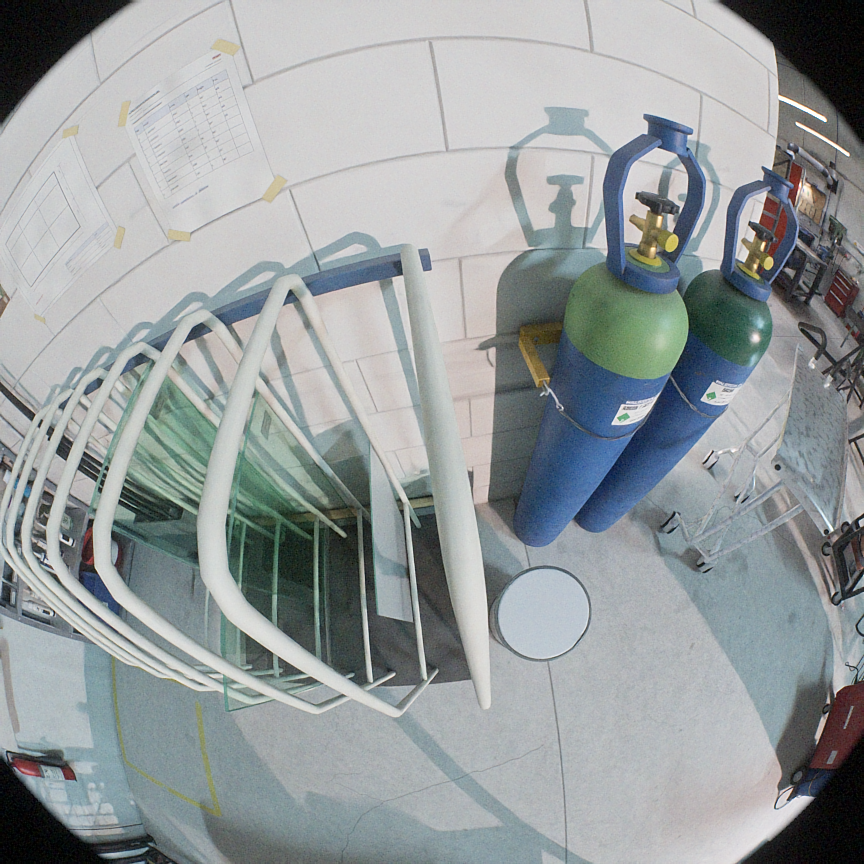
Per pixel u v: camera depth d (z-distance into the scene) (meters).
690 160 0.216
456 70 0.240
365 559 1.333
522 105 0.286
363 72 0.233
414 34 0.183
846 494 0.927
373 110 0.289
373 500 0.736
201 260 0.434
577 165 0.367
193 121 0.222
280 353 0.656
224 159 0.299
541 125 0.313
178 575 1.487
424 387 0.219
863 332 0.636
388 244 0.489
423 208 0.439
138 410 0.274
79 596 0.222
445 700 1.058
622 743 0.783
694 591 1.081
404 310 0.612
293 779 0.844
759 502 0.628
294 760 0.910
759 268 1.761
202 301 0.504
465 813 0.717
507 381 0.821
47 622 0.751
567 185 0.402
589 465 0.694
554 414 0.669
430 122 0.315
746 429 1.449
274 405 0.634
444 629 1.132
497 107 0.292
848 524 0.766
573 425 0.620
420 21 0.162
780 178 0.155
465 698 1.052
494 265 0.541
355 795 0.804
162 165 0.261
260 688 0.355
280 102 0.248
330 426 0.897
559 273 0.558
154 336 0.534
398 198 0.420
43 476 0.278
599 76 0.215
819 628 0.619
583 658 1.059
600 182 0.389
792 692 0.504
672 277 0.340
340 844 0.607
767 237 0.260
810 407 0.530
